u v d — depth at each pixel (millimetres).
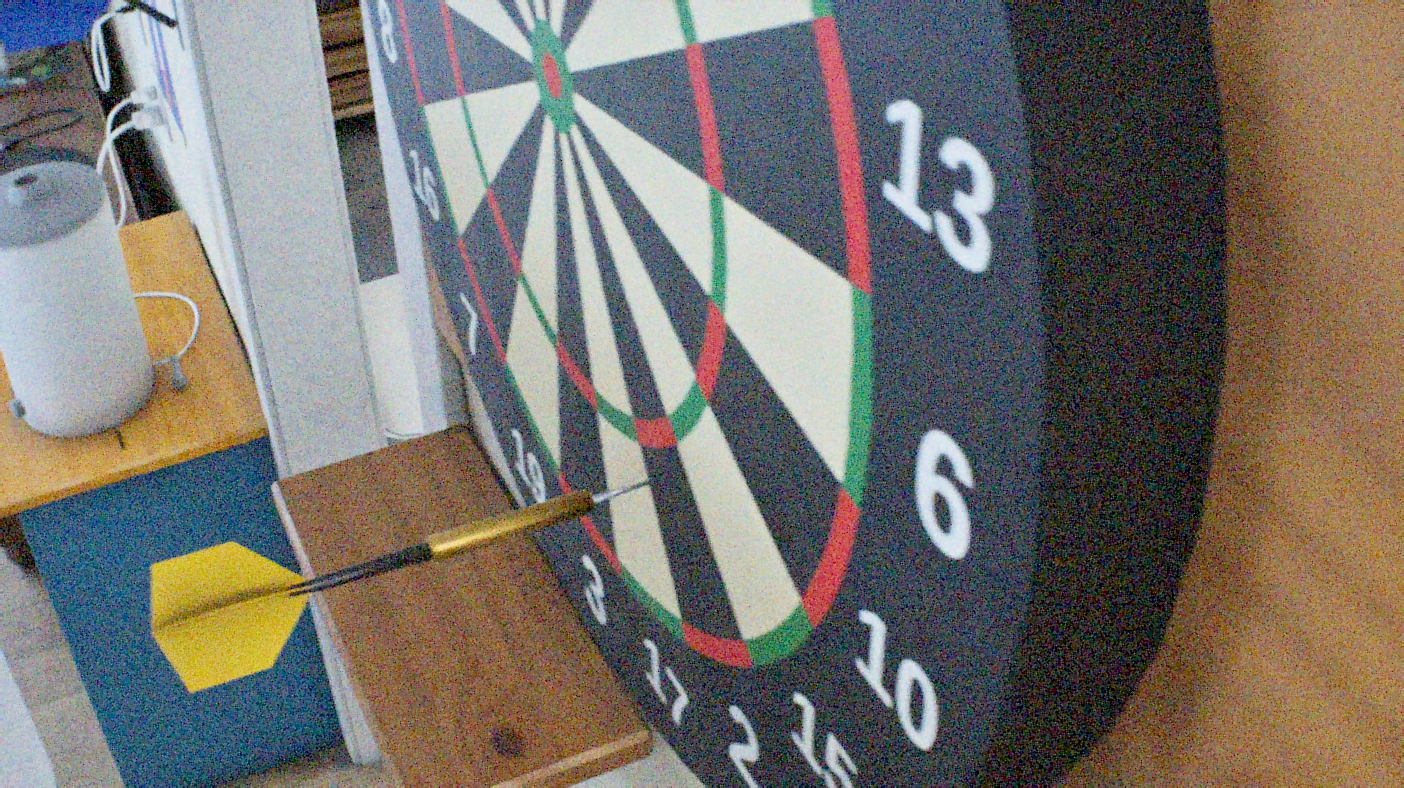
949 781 326
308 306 1946
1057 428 254
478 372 627
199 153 2082
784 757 419
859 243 296
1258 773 287
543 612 791
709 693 465
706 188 357
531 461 587
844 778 382
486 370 613
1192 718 303
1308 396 247
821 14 284
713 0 324
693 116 352
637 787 799
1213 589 286
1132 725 325
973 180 253
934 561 305
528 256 511
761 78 315
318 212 1881
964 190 256
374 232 3692
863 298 301
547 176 467
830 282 313
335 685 2325
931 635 315
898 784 352
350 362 2019
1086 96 237
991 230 252
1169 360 259
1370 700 251
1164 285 253
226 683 2300
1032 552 269
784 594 385
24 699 2555
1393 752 248
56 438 2048
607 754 722
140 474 2019
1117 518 272
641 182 395
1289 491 258
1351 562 248
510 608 794
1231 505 274
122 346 2024
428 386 929
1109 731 334
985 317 262
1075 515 267
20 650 2647
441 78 551
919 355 287
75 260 1910
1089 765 346
